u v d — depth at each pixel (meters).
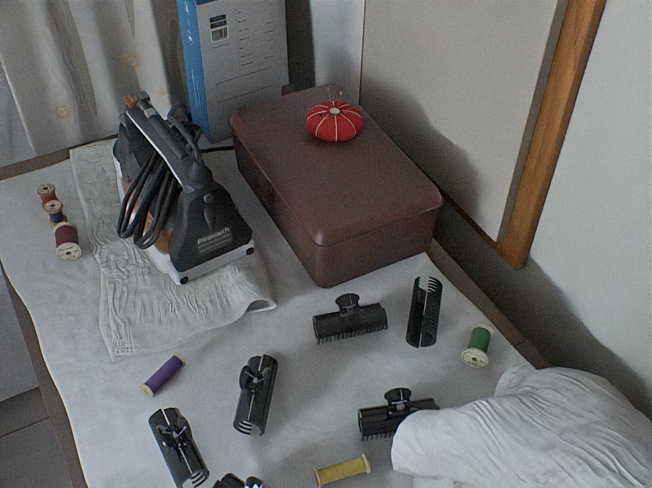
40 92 1.162
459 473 0.560
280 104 1.055
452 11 0.920
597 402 0.548
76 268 0.970
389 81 1.116
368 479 0.765
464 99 0.960
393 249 0.955
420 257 0.992
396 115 1.131
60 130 1.218
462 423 0.562
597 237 0.876
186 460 0.742
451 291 0.950
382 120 1.177
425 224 0.950
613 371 0.933
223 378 0.851
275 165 0.958
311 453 0.785
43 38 1.113
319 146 0.987
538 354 0.884
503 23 0.843
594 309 0.925
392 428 0.779
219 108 1.124
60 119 1.207
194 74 1.104
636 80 0.747
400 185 0.932
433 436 0.572
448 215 1.163
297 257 0.990
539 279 1.007
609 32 0.757
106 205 1.051
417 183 0.935
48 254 0.988
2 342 1.551
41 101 1.170
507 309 1.103
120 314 0.910
